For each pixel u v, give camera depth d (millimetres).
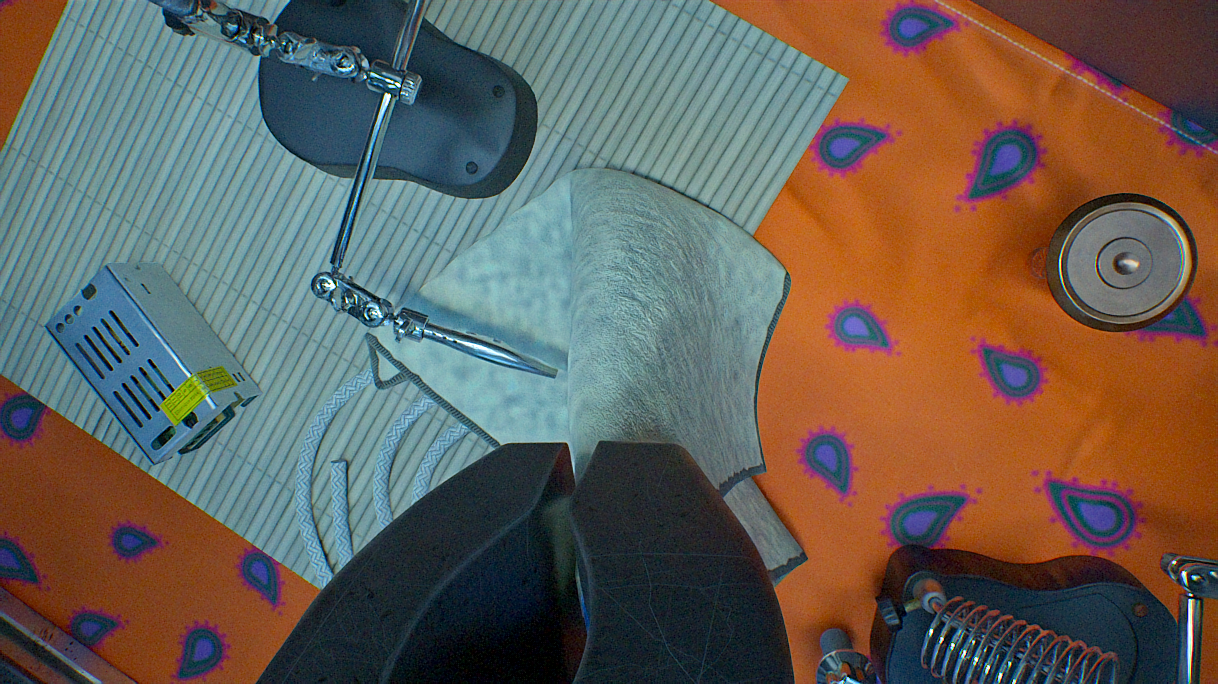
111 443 440
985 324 366
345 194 407
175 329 397
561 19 383
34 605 460
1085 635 345
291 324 418
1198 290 351
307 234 412
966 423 371
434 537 121
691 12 373
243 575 437
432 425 410
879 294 372
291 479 425
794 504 387
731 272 354
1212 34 280
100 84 424
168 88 418
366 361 413
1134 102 349
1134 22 300
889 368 374
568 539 150
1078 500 366
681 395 241
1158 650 341
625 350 220
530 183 391
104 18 420
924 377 372
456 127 367
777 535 336
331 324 414
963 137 361
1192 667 295
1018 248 361
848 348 377
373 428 415
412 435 412
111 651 455
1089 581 344
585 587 122
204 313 425
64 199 433
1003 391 367
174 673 449
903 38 362
